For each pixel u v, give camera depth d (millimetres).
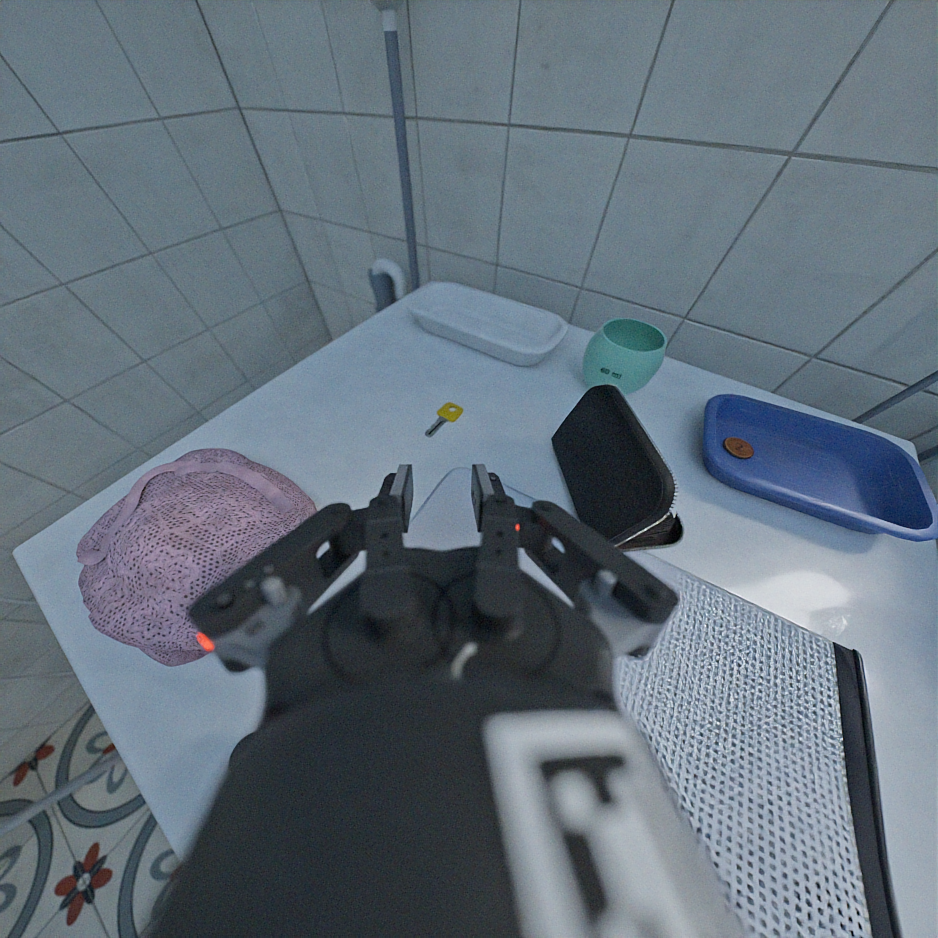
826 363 324
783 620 179
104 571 174
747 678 163
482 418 278
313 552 96
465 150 378
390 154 434
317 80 416
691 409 282
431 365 324
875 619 179
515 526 96
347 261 646
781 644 171
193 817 137
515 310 342
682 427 270
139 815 713
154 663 172
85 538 197
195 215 546
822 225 261
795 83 221
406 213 427
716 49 230
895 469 220
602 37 257
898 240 243
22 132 375
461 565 88
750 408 255
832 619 179
